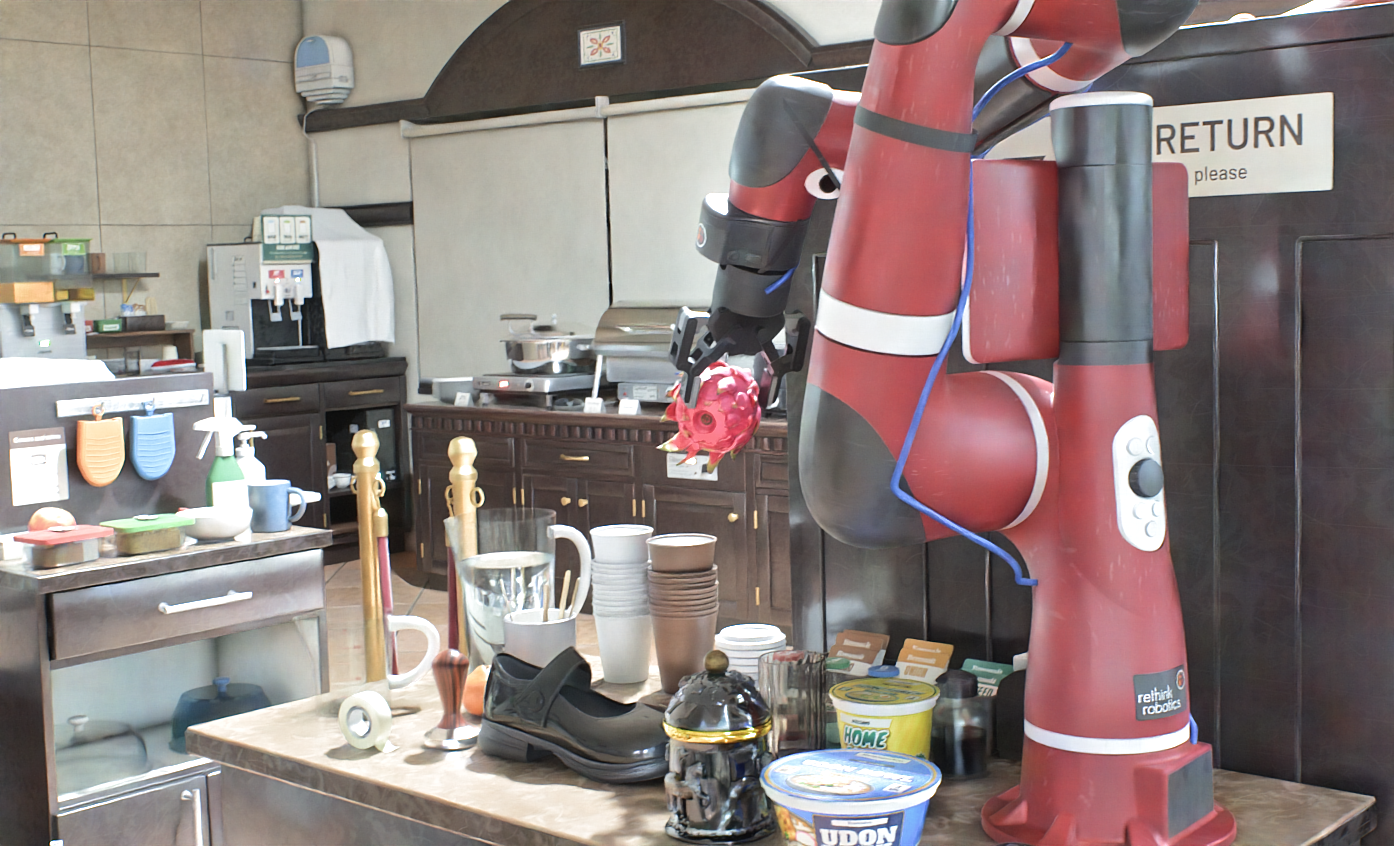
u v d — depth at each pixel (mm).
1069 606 1410
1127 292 1388
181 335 7890
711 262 6949
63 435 3344
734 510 6139
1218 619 1631
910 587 1865
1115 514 1394
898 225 1283
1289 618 1587
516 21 7559
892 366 1316
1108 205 1380
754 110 1622
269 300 7823
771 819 1478
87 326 7501
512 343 6935
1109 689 1388
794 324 1760
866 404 1326
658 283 7150
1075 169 1388
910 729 1480
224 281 7943
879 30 1281
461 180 7905
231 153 8339
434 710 1912
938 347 1330
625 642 2003
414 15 8052
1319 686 1573
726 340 1724
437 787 1625
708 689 1446
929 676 1784
